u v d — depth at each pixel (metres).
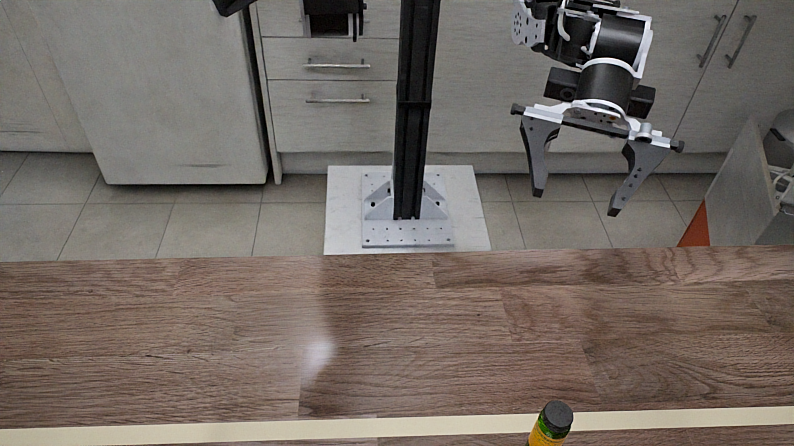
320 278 0.812
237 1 0.502
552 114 0.600
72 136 2.072
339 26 0.764
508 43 1.704
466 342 0.745
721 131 1.984
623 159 2.138
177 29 1.571
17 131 2.053
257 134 1.845
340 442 0.643
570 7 0.717
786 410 0.693
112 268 0.809
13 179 2.015
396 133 1.116
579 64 0.676
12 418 0.647
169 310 0.762
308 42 1.668
